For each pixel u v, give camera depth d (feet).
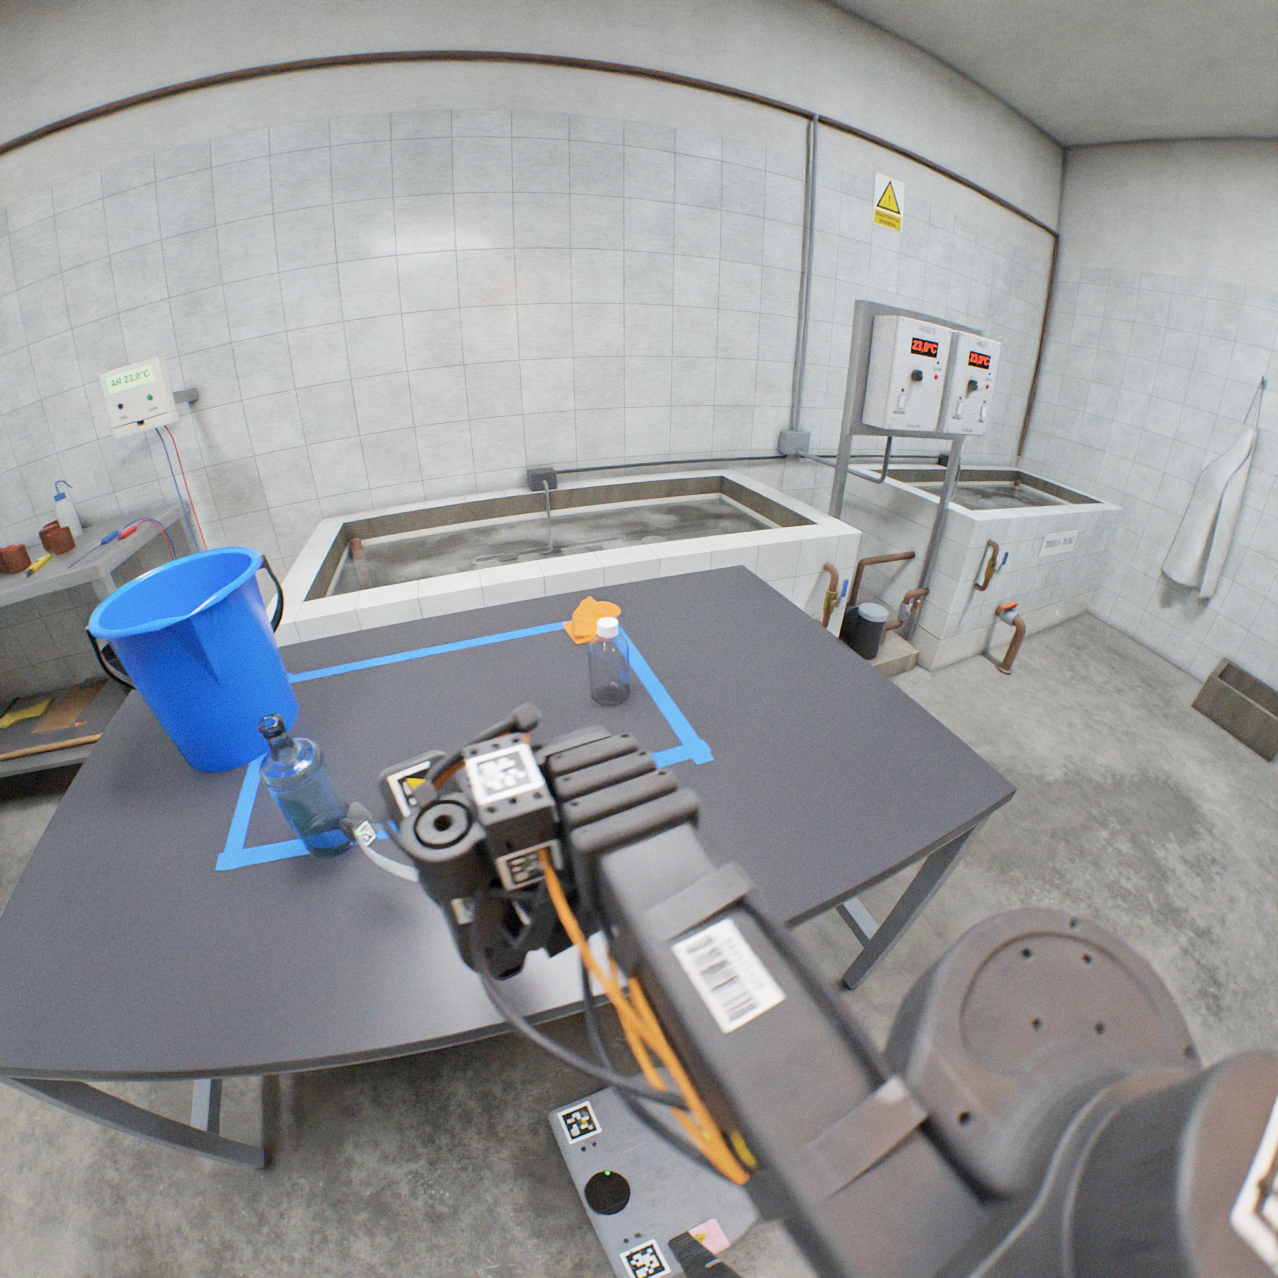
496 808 0.690
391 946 1.407
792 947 0.508
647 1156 1.970
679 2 3.476
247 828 1.738
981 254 6.496
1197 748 4.921
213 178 3.064
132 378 2.947
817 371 6.736
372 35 2.853
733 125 4.540
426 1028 1.190
